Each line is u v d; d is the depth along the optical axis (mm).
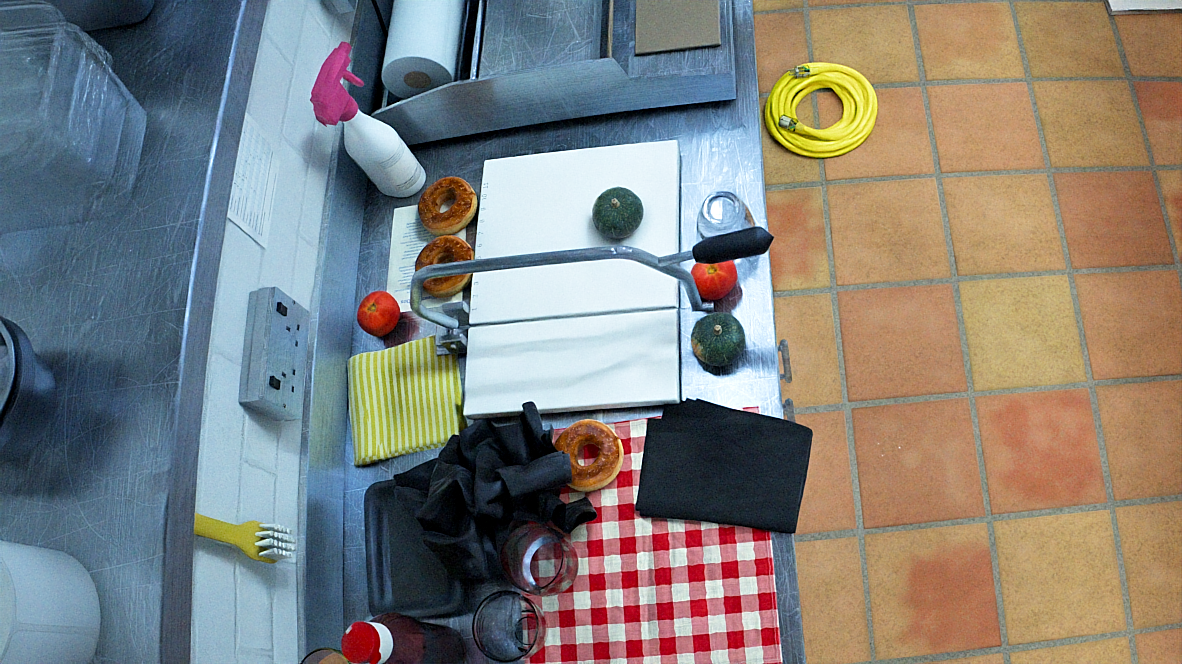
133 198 507
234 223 904
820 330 2164
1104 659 2010
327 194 1121
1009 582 2043
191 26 542
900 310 2184
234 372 900
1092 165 2307
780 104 2261
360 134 1084
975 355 2165
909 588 2030
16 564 399
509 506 1097
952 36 2388
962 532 2065
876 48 2367
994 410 2135
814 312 2174
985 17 2410
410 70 1141
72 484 461
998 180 2281
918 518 2068
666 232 1197
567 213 1199
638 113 1275
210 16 544
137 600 447
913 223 2241
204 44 538
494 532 1105
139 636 442
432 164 1245
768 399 1179
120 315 488
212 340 858
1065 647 2013
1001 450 2113
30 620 395
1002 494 2089
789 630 1112
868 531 2059
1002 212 2260
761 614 1114
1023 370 2161
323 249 1101
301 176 1060
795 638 1110
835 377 2137
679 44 1216
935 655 2000
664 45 1215
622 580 1116
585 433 1123
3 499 456
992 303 2198
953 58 2369
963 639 2009
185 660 461
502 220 1194
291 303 972
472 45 1281
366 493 1099
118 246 499
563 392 1140
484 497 1045
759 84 2324
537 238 1189
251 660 882
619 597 1111
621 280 1178
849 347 2157
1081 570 2056
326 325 1101
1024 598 2036
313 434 1052
